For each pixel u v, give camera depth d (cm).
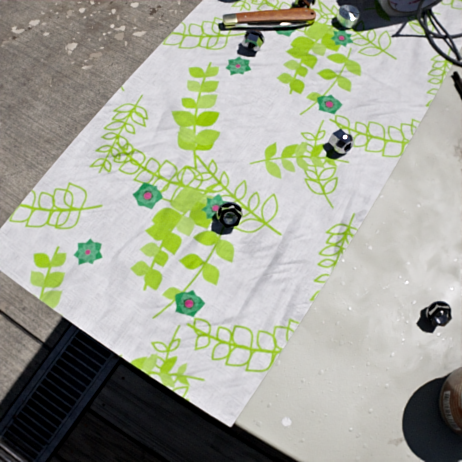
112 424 131.6
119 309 50.0
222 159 55.6
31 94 158.8
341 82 59.3
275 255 52.1
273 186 54.6
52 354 131.9
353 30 62.1
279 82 59.1
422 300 50.8
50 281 50.8
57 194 54.0
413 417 46.8
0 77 161.2
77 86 159.8
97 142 56.2
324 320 50.0
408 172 55.6
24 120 155.5
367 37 61.7
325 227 53.2
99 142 56.2
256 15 60.9
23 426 130.6
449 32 62.5
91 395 128.5
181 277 51.2
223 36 61.3
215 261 51.8
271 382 48.0
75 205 53.6
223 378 47.9
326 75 59.6
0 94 158.9
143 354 48.6
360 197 54.4
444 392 46.1
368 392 47.7
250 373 48.1
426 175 55.5
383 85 59.3
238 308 50.2
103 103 157.7
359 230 53.2
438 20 63.2
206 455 123.9
